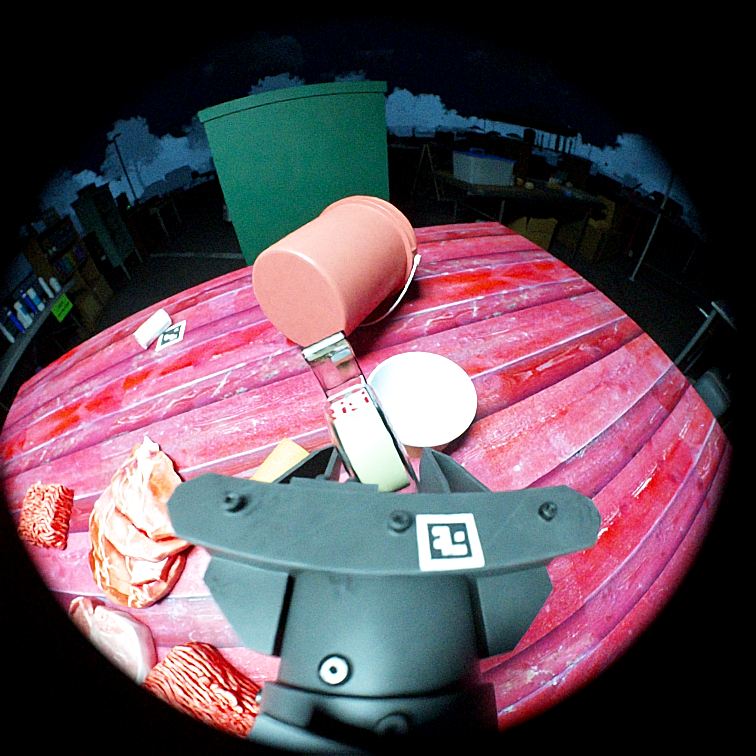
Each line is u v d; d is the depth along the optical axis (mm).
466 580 64
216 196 6264
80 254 1969
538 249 600
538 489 59
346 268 274
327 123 879
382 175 1155
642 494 208
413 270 377
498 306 440
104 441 318
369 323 406
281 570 65
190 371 398
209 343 437
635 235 3316
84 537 215
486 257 560
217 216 4269
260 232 1208
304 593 57
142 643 133
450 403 314
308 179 1076
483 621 53
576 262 2233
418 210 3158
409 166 5998
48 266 1408
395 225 338
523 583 61
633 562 162
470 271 519
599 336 381
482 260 550
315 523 52
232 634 171
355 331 420
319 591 55
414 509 56
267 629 50
